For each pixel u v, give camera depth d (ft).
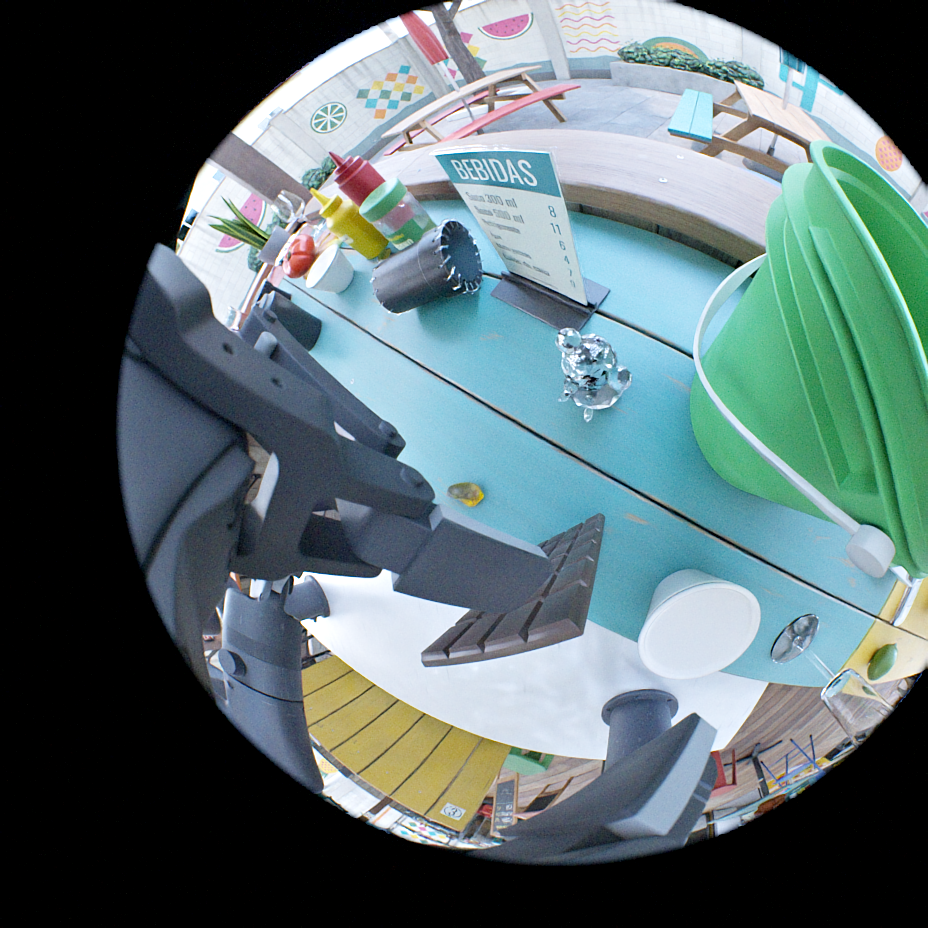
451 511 0.166
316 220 1.677
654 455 0.694
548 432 0.762
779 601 0.540
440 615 1.098
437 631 1.092
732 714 0.672
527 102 3.697
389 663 1.141
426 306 0.926
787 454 0.257
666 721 0.638
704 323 0.418
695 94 2.706
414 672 1.095
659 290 0.740
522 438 0.776
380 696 1.406
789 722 1.768
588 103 5.225
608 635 0.929
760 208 0.529
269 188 0.983
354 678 1.451
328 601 1.310
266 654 0.168
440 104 3.269
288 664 0.208
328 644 1.303
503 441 0.788
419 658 1.097
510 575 0.191
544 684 0.944
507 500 0.765
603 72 5.171
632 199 0.649
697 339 0.400
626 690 0.859
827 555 0.515
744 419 0.351
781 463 0.210
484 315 0.857
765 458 0.233
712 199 0.568
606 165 0.663
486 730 0.947
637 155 0.646
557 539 0.641
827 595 0.486
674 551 0.649
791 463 0.255
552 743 0.858
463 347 0.859
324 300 1.174
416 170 0.944
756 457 0.351
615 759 0.464
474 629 0.261
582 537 0.510
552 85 6.255
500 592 0.192
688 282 0.723
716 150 2.957
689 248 0.733
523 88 5.933
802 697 1.961
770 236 0.182
